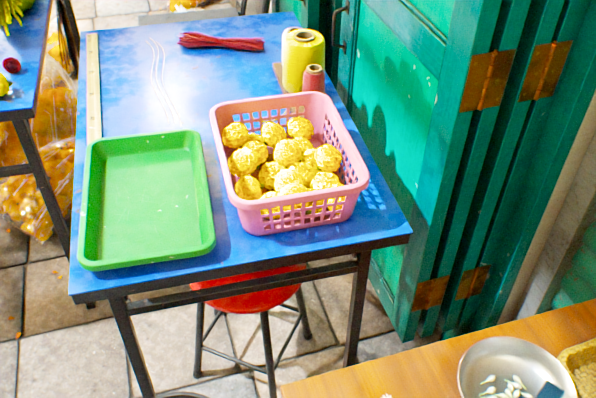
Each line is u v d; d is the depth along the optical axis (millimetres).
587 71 1002
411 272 1393
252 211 939
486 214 1279
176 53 1455
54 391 1592
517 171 1211
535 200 1215
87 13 3266
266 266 981
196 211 1039
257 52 1466
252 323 1765
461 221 1268
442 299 1467
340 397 774
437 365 811
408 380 794
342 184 1028
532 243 1320
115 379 1621
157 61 1421
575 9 966
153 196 1065
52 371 1636
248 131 1163
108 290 923
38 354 1675
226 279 1352
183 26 1562
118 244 977
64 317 1771
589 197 1165
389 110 1346
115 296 936
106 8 3317
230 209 1048
